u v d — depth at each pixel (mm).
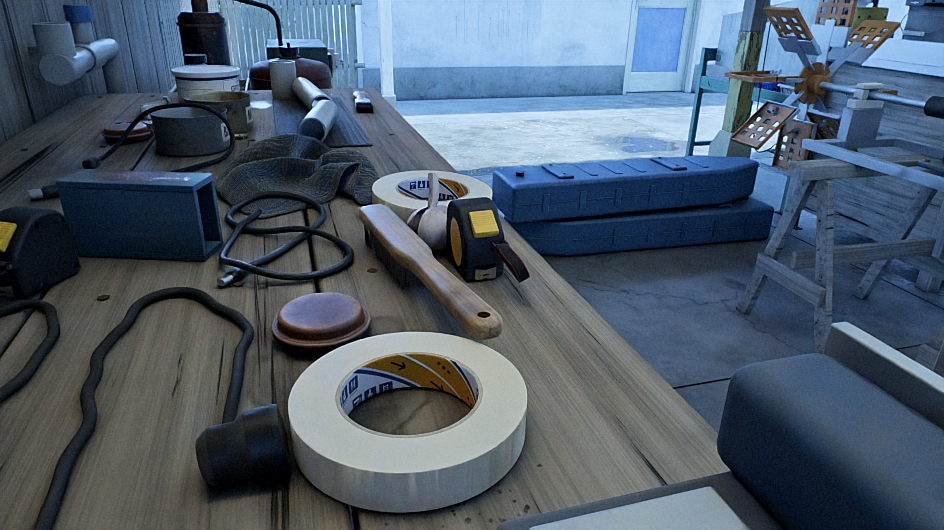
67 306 483
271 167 744
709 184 2870
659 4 7011
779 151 2431
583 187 2670
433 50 6380
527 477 325
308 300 456
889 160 1989
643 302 2415
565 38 6736
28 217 486
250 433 305
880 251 2145
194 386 392
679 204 2861
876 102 2074
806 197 2020
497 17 6440
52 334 431
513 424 324
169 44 2741
